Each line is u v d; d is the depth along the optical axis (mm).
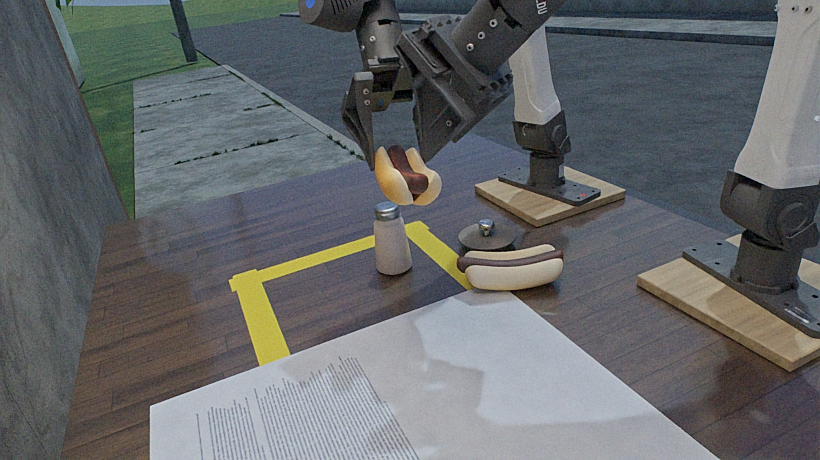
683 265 696
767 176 545
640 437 481
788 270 591
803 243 564
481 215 942
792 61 502
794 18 495
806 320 558
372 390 576
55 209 1532
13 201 1198
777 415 486
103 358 689
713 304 616
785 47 507
